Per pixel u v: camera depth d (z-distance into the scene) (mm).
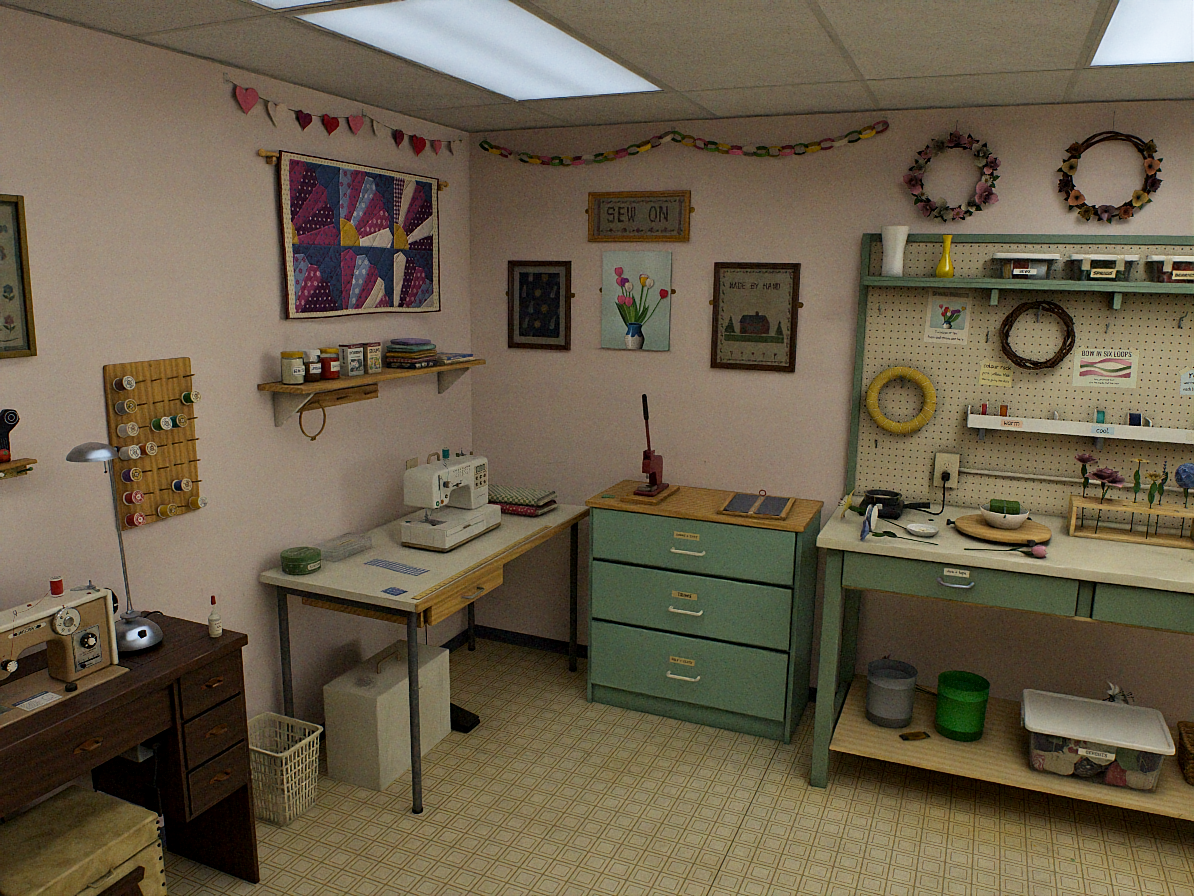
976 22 2106
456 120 3624
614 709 3632
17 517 2188
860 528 3013
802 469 3578
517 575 4193
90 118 2269
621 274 3724
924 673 3516
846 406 3469
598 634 3592
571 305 3859
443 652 3327
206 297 2676
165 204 2509
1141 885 2559
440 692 3325
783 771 3182
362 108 3250
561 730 3455
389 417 3573
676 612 3440
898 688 3116
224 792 2381
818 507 3451
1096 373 3074
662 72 2717
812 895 2528
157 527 2584
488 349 4056
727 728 3471
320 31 2283
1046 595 2671
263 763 2763
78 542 2351
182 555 2677
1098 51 2336
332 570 2998
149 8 2077
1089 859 2683
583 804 2966
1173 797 2713
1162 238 2922
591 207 3733
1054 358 3068
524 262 3891
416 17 2172
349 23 2226
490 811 2917
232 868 2557
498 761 3224
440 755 3257
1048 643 3313
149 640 2266
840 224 3366
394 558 3137
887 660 3273
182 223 2569
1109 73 2560
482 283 4013
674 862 2671
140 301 2464
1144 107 2914
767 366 3550
